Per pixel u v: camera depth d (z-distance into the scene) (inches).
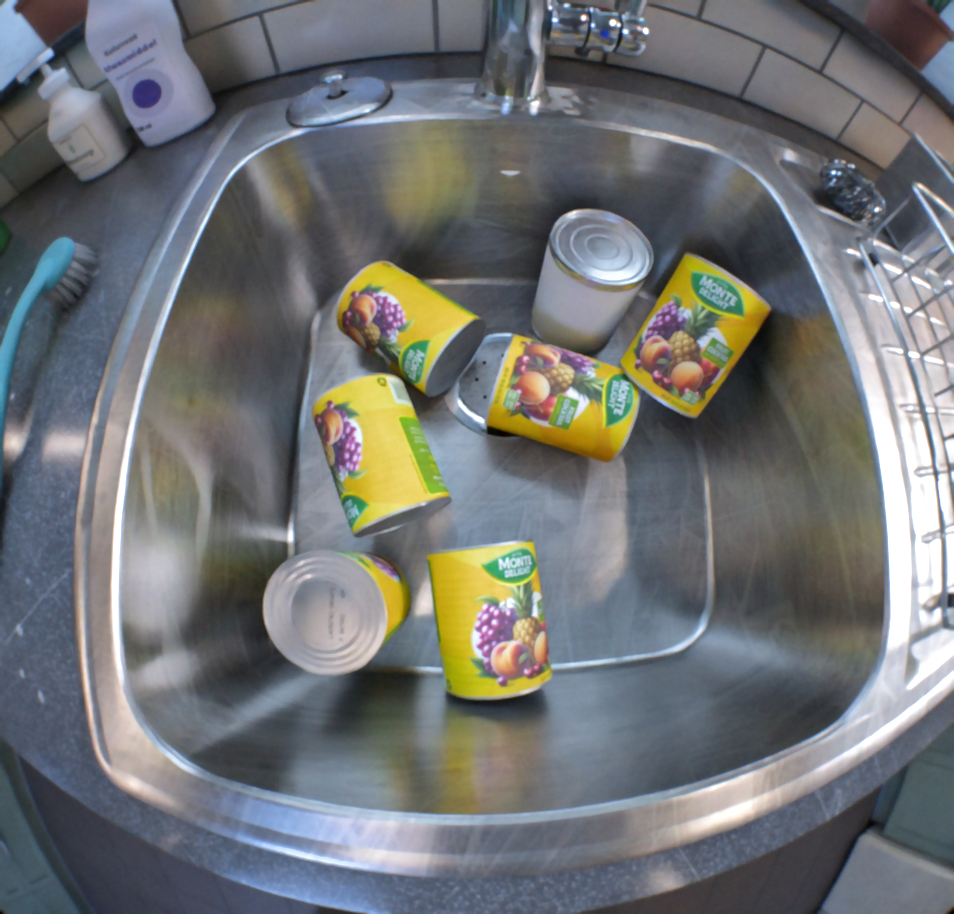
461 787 5.35
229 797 4.22
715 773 4.66
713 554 12.35
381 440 10.52
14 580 5.05
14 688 4.14
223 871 3.57
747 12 6.48
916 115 6.52
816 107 9.35
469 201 11.76
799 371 8.70
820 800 3.98
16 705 3.98
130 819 3.65
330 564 8.59
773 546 9.48
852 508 6.78
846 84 7.45
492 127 9.13
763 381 10.23
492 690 8.71
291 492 12.87
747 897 22.23
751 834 3.95
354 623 8.21
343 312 12.24
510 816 4.48
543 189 11.23
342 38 9.25
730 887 23.94
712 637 10.98
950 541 5.71
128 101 6.87
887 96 6.71
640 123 8.93
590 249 10.82
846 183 7.85
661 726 6.94
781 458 9.46
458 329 11.37
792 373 8.98
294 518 12.70
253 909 22.51
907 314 7.03
